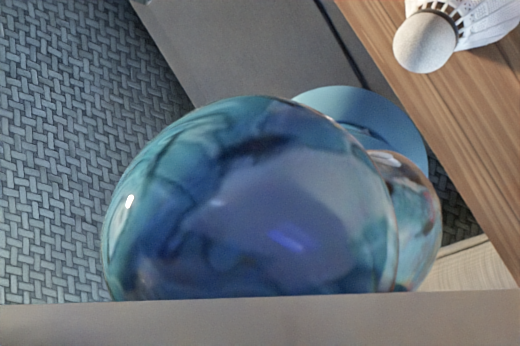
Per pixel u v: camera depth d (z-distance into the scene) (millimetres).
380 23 512
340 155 118
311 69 813
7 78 889
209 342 78
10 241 849
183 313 86
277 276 114
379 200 118
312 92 288
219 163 118
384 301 82
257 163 117
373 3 507
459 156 528
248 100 128
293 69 825
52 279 862
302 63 815
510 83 483
